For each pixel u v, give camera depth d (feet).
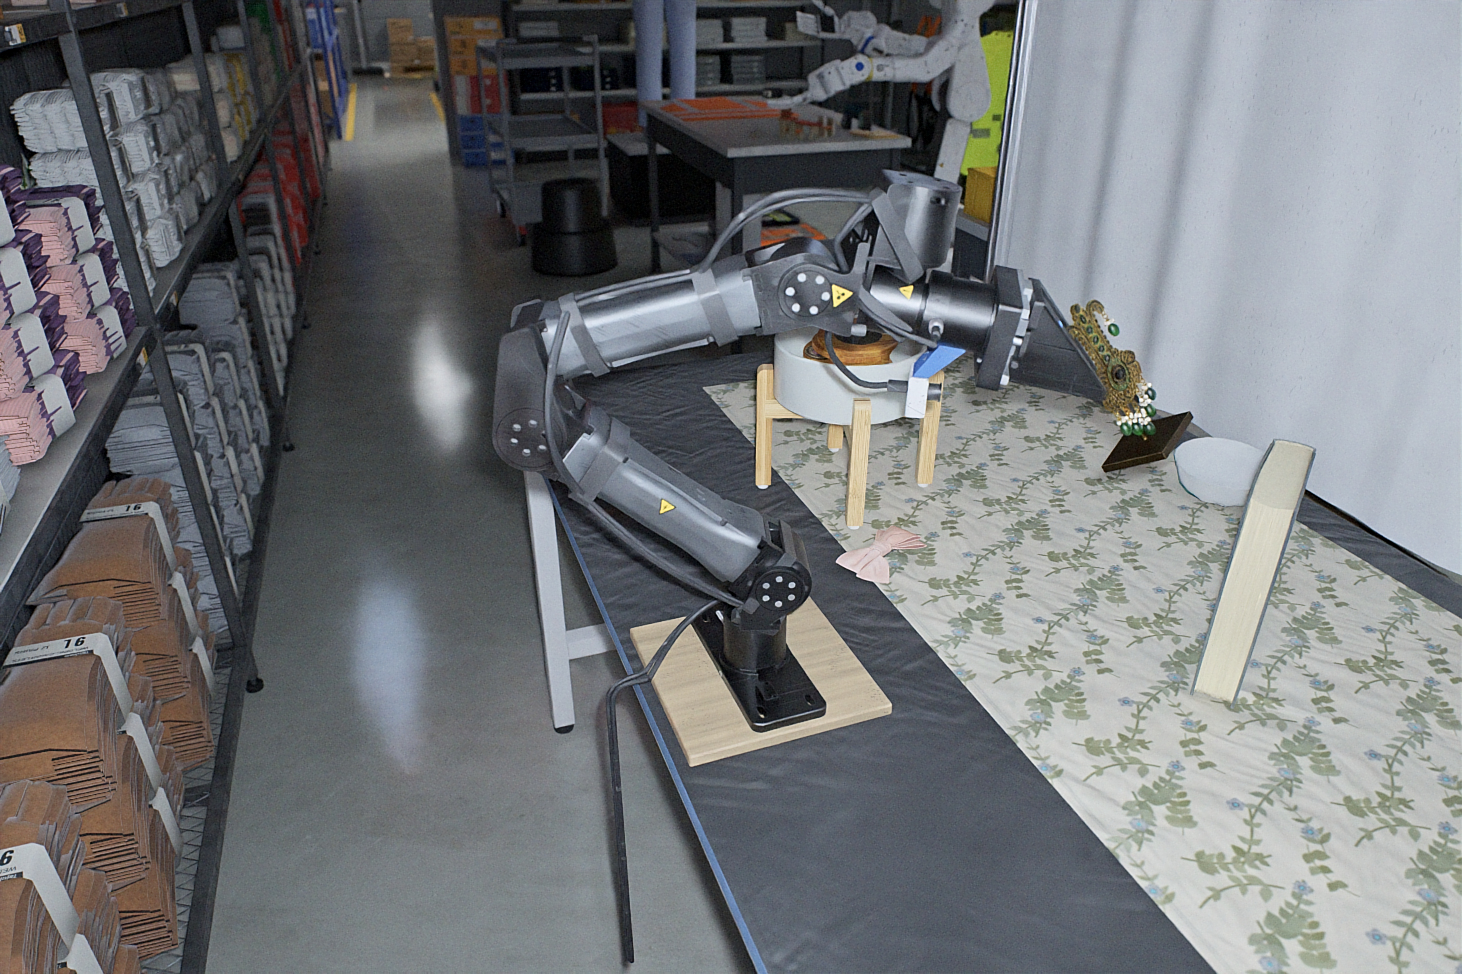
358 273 15.622
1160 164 4.860
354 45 42.840
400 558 8.294
